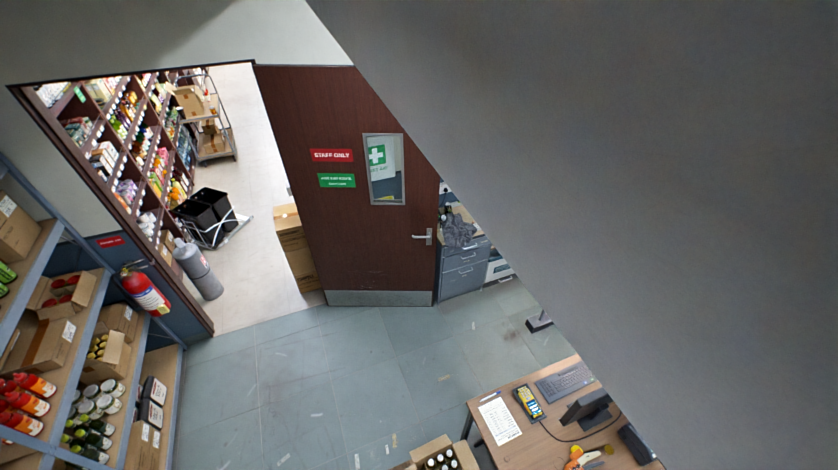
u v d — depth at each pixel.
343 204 2.440
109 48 1.582
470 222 2.942
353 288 3.128
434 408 2.672
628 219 0.111
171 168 4.026
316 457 2.429
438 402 2.704
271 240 3.970
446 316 3.265
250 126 5.955
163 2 1.548
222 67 8.022
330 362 2.930
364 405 2.683
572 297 0.148
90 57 1.578
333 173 2.256
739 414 0.094
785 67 0.068
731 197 0.082
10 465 1.444
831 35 0.061
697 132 0.086
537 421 1.868
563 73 0.121
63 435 1.746
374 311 3.297
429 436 2.531
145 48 1.628
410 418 2.618
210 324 3.064
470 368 2.903
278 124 2.018
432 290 3.146
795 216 0.072
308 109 1.954
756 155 0.076
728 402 0.096
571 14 0.111
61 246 2.081
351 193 2.371
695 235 0.093
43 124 1.686
